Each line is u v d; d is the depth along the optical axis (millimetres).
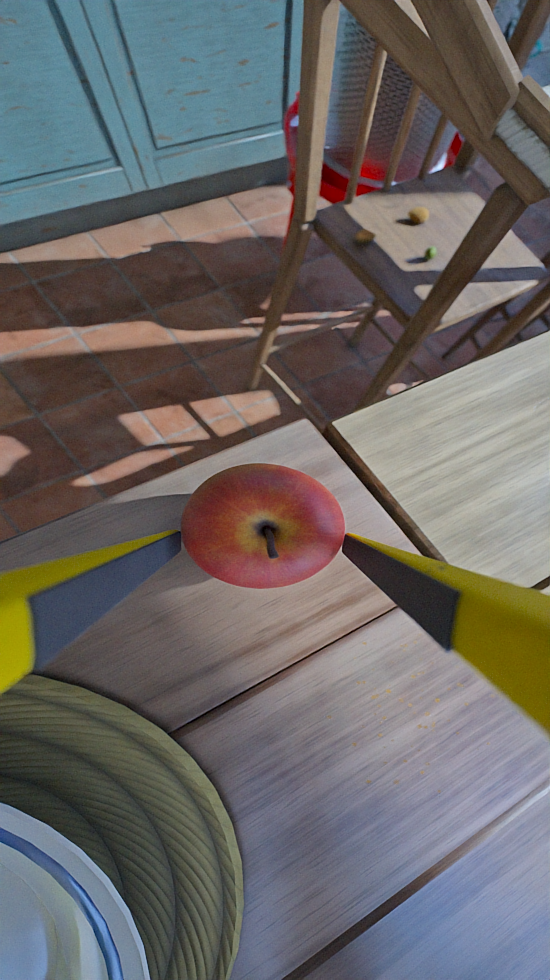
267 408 933
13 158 699
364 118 317
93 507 135
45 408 849
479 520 159
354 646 142
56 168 745
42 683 120
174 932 115
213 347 935
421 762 140
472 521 158
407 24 197
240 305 964
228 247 985
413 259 401
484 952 133
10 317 868
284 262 449
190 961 114
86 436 854
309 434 153
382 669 143
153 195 919
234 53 696
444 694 145
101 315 903
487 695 148
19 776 115
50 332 877
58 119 674
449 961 131
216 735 130
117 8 577
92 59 618
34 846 93
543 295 469
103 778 118
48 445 838
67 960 97
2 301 871
